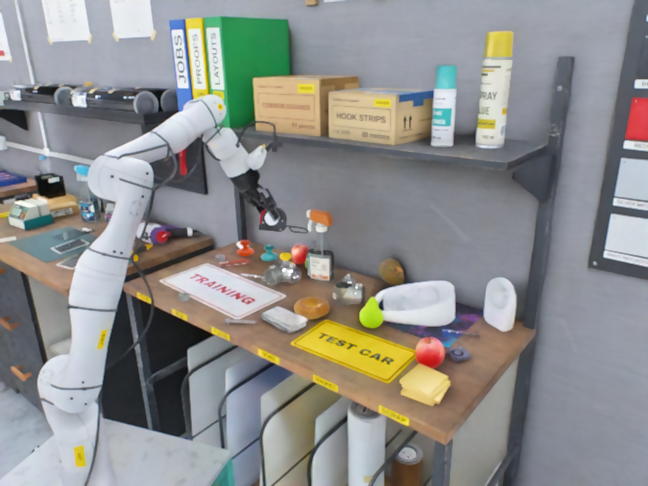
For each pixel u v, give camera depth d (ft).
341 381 3.945
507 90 3.869
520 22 4.118
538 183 3.967
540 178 3.981
